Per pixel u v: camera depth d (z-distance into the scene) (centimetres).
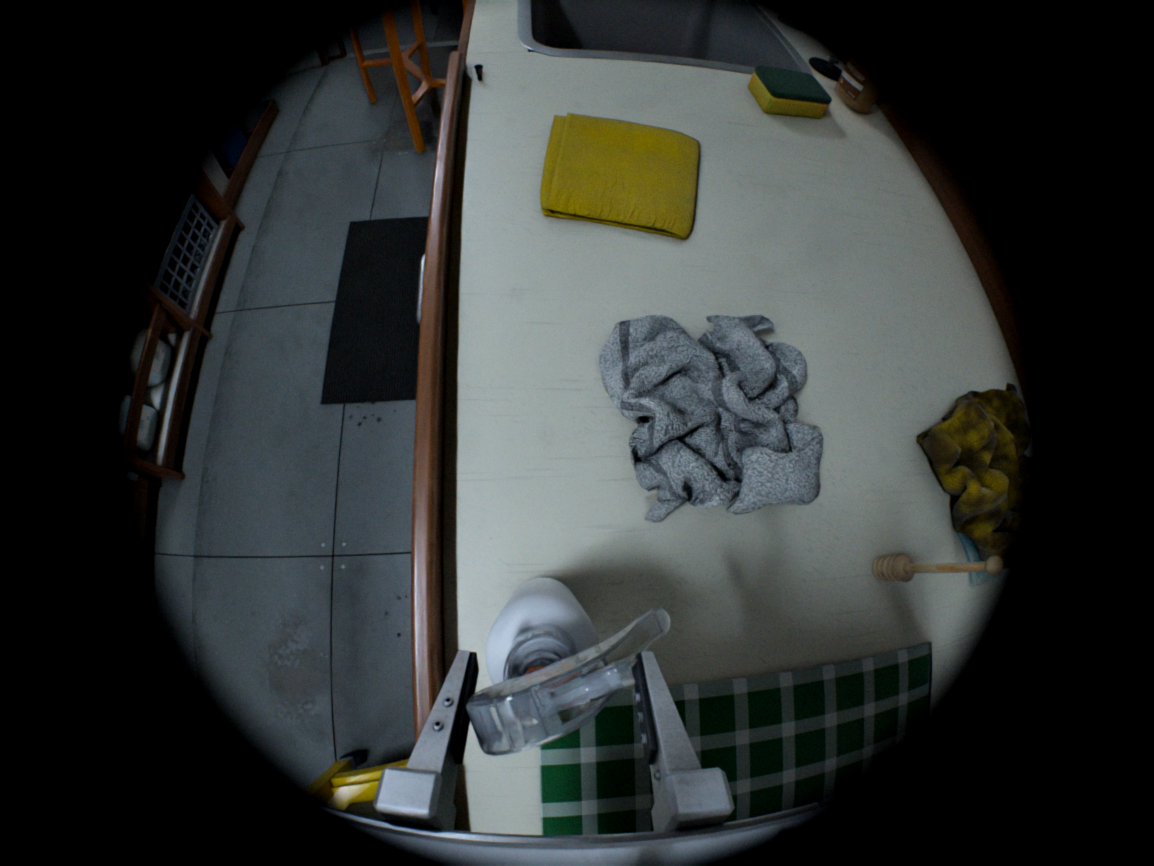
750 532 29.8
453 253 35.4
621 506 29.7
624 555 28.6
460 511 28.7
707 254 37.6
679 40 82.3
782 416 32.3
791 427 30.1
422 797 7.9
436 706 10.5
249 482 112.4
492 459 30.0
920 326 37.4
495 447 30.3
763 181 41.6
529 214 37.4
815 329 36.0
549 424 31.2
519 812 22.9
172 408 107.3
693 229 38.4
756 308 36.1
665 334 31.8
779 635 27.6
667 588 28.1
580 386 32.4
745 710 25.6
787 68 54.5
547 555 28.2
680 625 27.4
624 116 43.2
